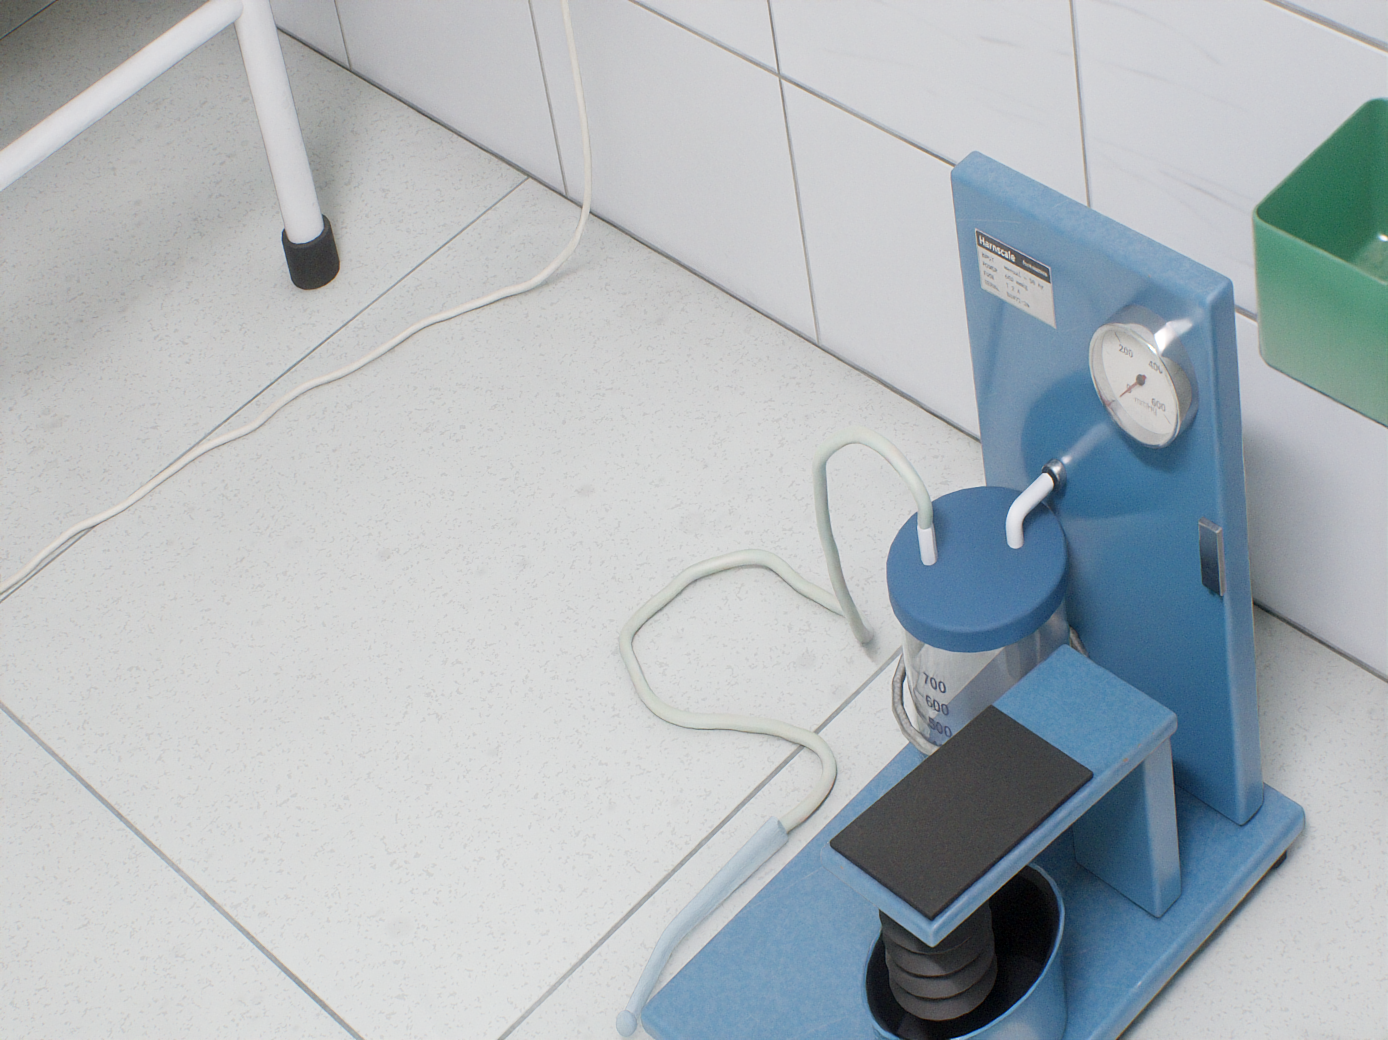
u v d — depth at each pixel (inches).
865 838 67.10
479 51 99.03
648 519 87.56
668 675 83.04
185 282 99.85
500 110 99.73
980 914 67.31
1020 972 71.89
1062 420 71.73
